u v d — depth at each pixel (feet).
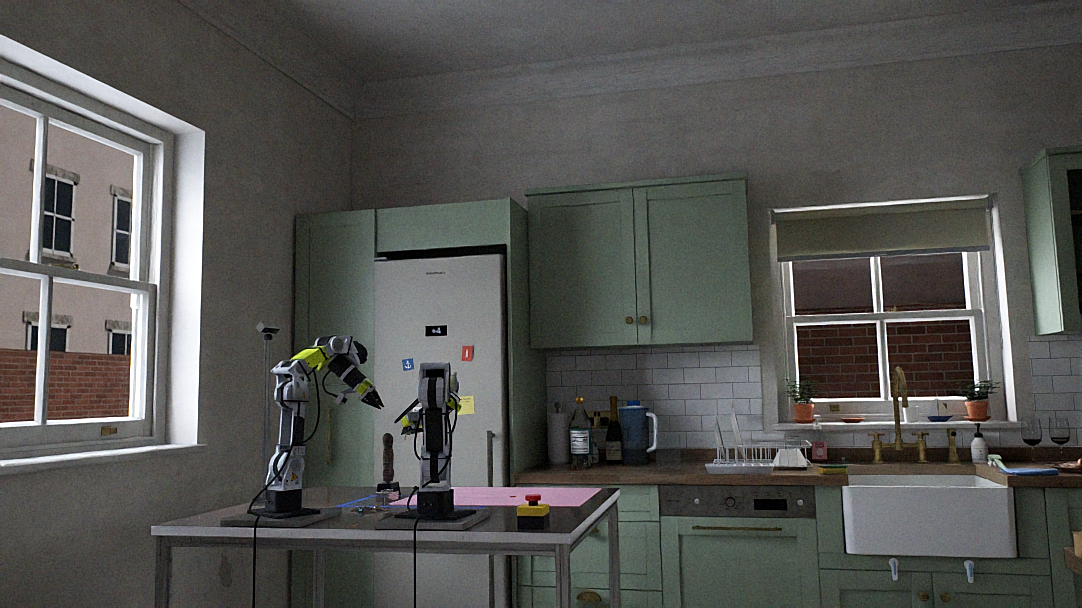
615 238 12.306
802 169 12.789
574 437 11.857
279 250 12.230
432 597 11.282
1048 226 11.071
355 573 11.806
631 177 13.425
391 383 11.748
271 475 7.521
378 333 11.876
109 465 8.784
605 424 13.066
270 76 12.208
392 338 11.816
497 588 11.080
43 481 7.954
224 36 11.140
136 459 9.085
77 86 9.027
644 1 11.502
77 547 8.318
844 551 10.270
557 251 12.499
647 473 10.998
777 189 12.849
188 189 10.601
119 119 9.793
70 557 8.227
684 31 12.494
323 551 10.020
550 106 13.885
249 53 11.701
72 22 8.567
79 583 8.322
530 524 6.681
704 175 12.010
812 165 12.759
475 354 11.493
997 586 9.828
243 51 11.559
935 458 11.874
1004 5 11.847
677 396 12.863
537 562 11.197
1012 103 12.165
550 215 12.584
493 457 11.279
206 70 10.723
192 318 10.391
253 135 11.705
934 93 12.440
